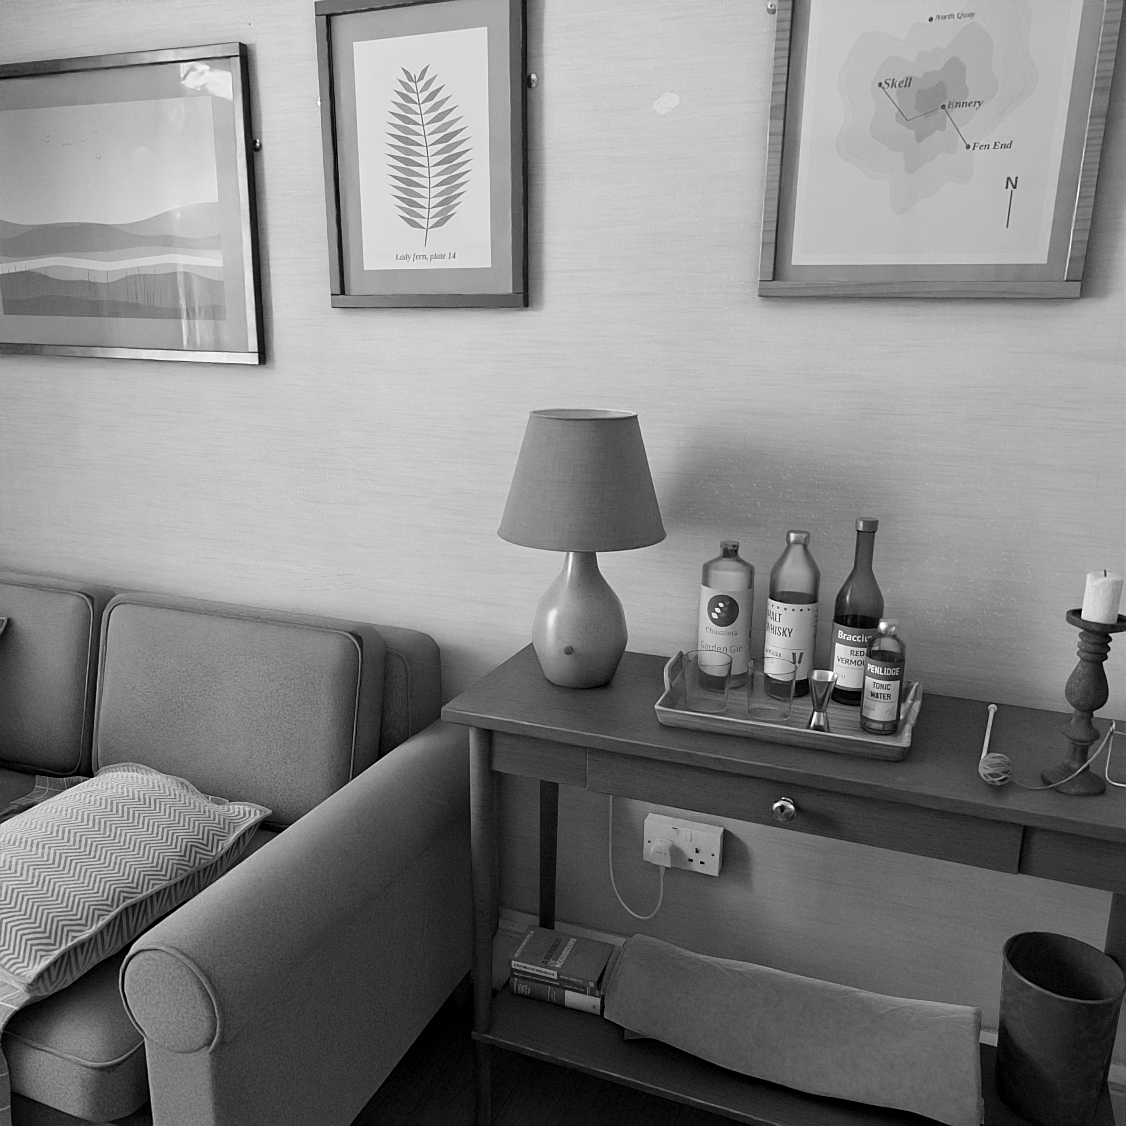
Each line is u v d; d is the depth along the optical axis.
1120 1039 1.643
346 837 1.482
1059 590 1.519
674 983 1.634
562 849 1.973
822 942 1.806
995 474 1.515
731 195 1.566
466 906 1.837
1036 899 1.642
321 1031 1.420
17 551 2.362
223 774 1.831
